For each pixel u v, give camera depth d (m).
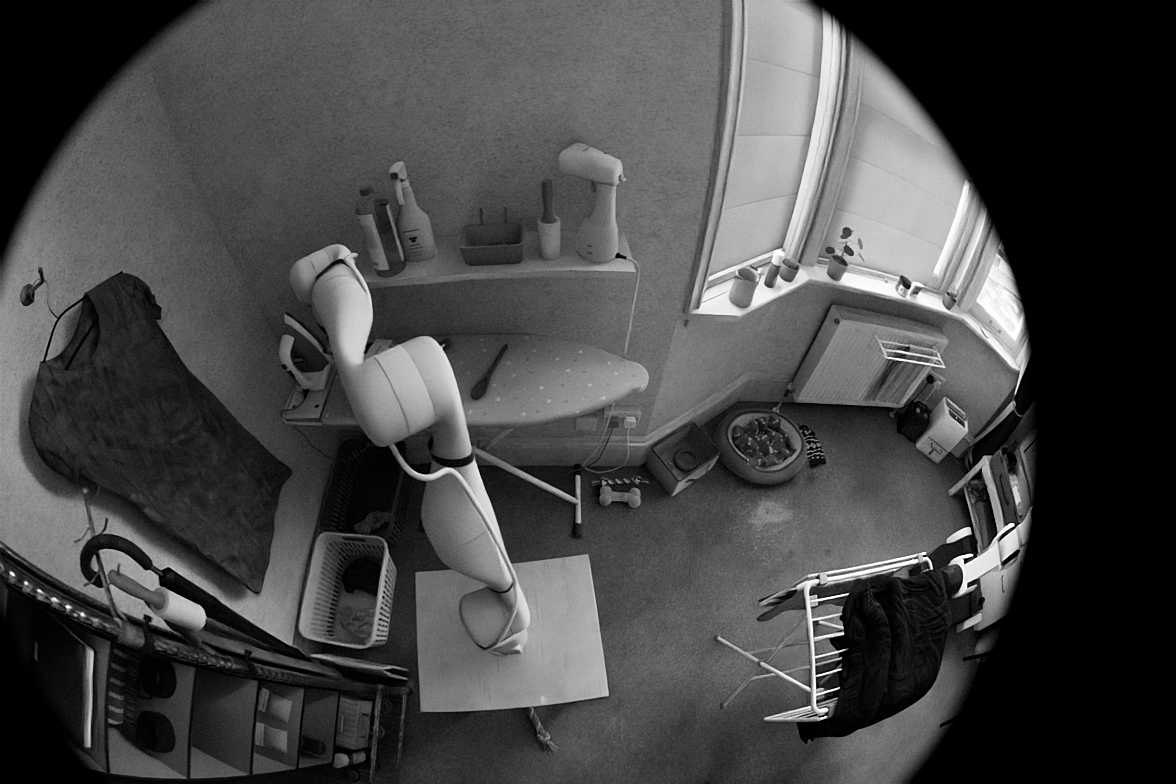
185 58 0.528
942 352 1.507
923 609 0.754
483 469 2.090
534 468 2.067
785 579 1.615
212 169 0.857
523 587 0.984
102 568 0.422
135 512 0.798
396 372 0.410
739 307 1.264
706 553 1.744
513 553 1.849
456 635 0.934
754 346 1.798
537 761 1.351
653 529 1.839
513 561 1.829
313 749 0.872
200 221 0.956
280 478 1.381
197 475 0.961
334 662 1.360
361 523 1.921
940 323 1.407
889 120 0.741
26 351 0.441
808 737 0.767
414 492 2.056
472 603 0.659
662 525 1.843
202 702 0.646
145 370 0.764
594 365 1.253
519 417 1.177
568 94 0.742
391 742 1.424
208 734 0.605
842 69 0.643
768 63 0.649
